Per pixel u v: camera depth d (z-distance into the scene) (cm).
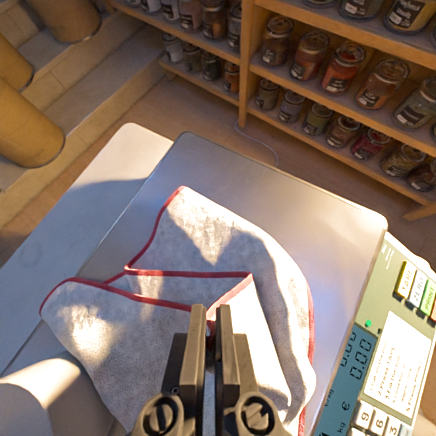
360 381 17.9
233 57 101.7
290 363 12.8
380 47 64.5
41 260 33.1
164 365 14.2
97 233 33.9
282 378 11.8
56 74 128.8
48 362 13.3
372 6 61.1
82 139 136.8
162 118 147.4
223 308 9.3
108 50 144.3
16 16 120.9
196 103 149.5
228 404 6.1
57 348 16.6
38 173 126.9
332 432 16.6
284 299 13.1
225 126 140.8
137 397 13.3
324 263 17.1
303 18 71.1
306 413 14.1
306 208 18.8
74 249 33.3
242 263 15.7
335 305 16.1
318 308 16.1
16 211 129.3
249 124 139.8
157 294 16.0
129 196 35.6
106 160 38.5
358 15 63.1
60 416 10.7
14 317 30.6
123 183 36.6
